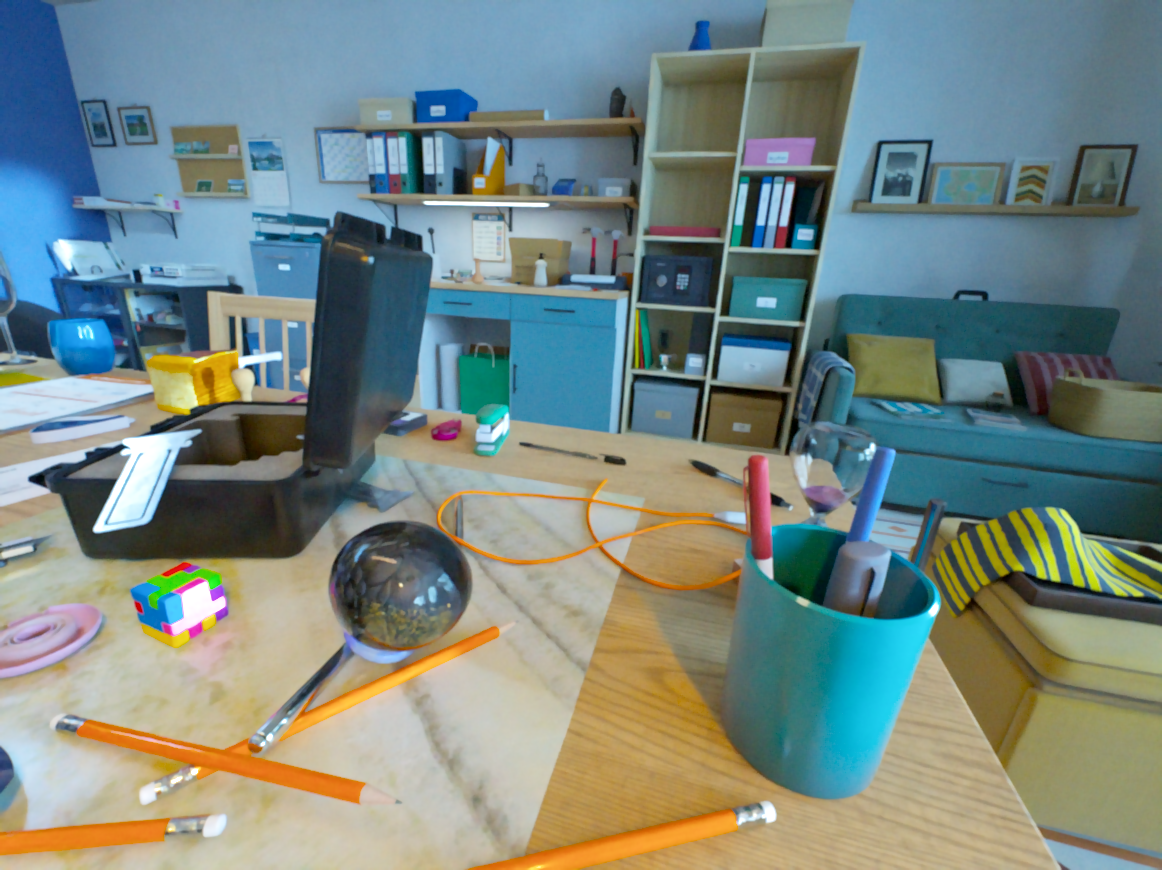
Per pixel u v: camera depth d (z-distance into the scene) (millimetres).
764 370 2605
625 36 2610
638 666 295
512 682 277
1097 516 1931
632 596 358
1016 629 859
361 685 270
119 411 703
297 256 2838
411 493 490
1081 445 1879
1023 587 891
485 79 2860
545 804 217
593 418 2663
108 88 3564
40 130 3493
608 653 304
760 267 2745
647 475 572
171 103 3463
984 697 921
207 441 492
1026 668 842
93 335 867
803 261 2679
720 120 2585
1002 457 1958
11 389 753
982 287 2521
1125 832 840
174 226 3771
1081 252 2374
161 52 3364
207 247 3753
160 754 218
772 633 213
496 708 260
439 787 220
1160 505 1865
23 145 3420
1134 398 1820
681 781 229
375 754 233
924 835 212
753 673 226
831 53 2140
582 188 2687
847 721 206
